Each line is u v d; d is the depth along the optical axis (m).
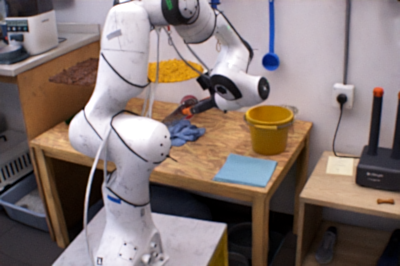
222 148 1.820
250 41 1.995
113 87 1.013
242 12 1.958
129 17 1.004
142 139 0.999
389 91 1.813
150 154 1.002
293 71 1.964
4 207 2.361
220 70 1.386
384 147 1.912
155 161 1.019
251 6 1.930
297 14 1.859
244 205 2.344
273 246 2.136
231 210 2.391
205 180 1.609
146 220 1.137
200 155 1.776
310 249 1.967
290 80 1.986
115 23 1.005
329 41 1.846
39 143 1.928
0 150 2.505
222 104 1.504
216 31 1.269
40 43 1.994
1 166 2.440
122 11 1.005
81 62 2.114
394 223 2.022
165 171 1.676
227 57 1.405
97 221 1.356
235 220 2.346
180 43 2.145
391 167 1.669
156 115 2.147
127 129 1.014
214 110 2.171
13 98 2.807
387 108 1.844
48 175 2.010
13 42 2.012
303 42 1.895
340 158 1.950
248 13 1.949
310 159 2.088
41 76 1.996
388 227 2.043
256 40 1.981
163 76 1.826
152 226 1.163
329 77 1.905
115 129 1.013
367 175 1.701
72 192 2.300
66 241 2.173
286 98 2.026
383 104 1.845
